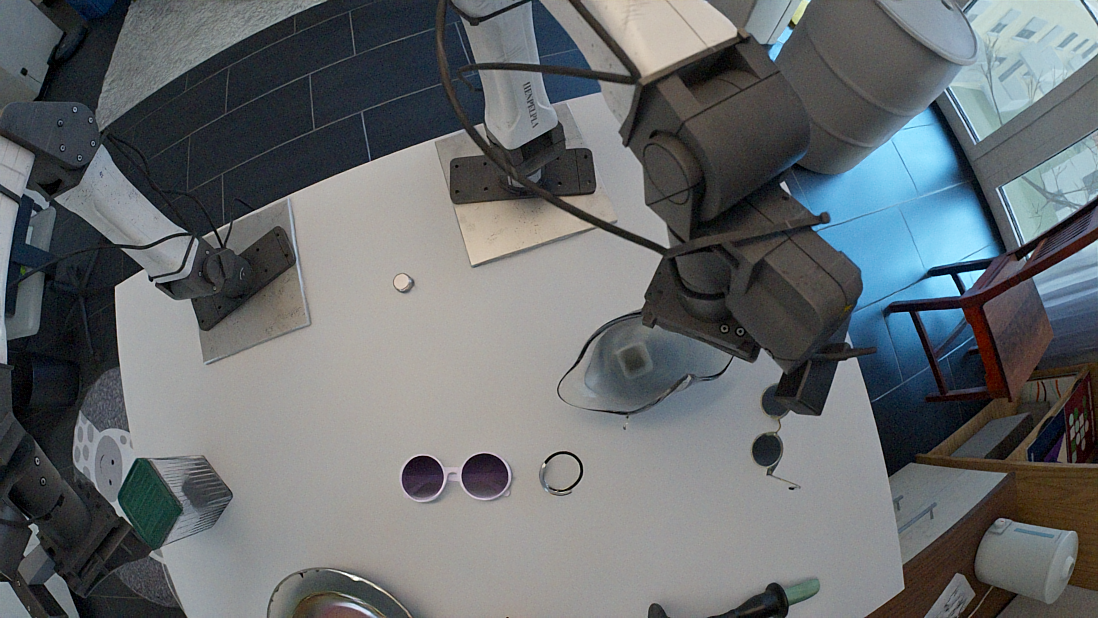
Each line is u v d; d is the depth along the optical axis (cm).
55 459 118.6
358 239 61.3
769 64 17.5
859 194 139.0
